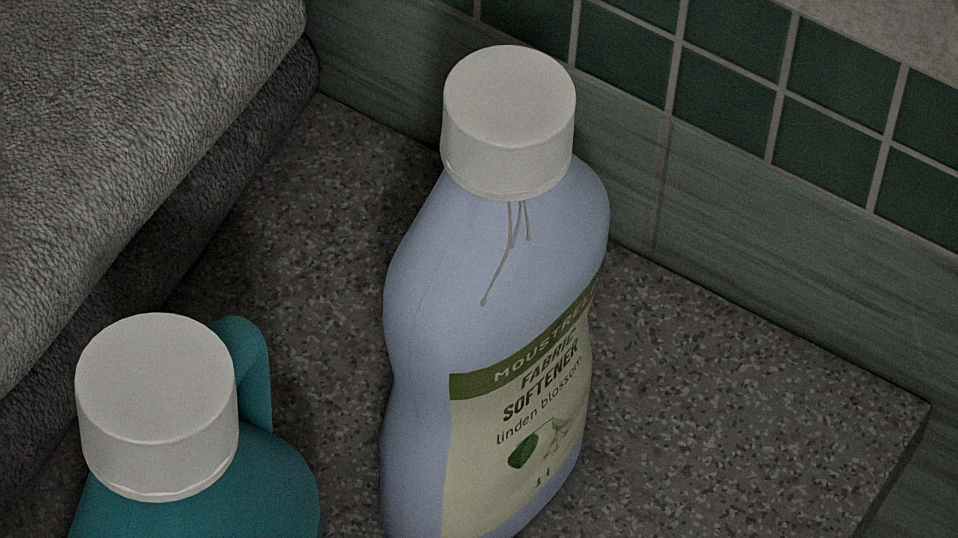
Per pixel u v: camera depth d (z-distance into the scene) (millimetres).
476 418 1109
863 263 1219
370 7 1288
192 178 1249
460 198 1039
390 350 1086
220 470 934
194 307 1273
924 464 1299
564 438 1181
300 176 1321
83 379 915
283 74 1292
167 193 1214
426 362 1071
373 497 1215
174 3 1240
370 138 1337
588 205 1076
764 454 1236
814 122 1171
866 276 1224
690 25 1171
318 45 1333
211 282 1282
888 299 1227
